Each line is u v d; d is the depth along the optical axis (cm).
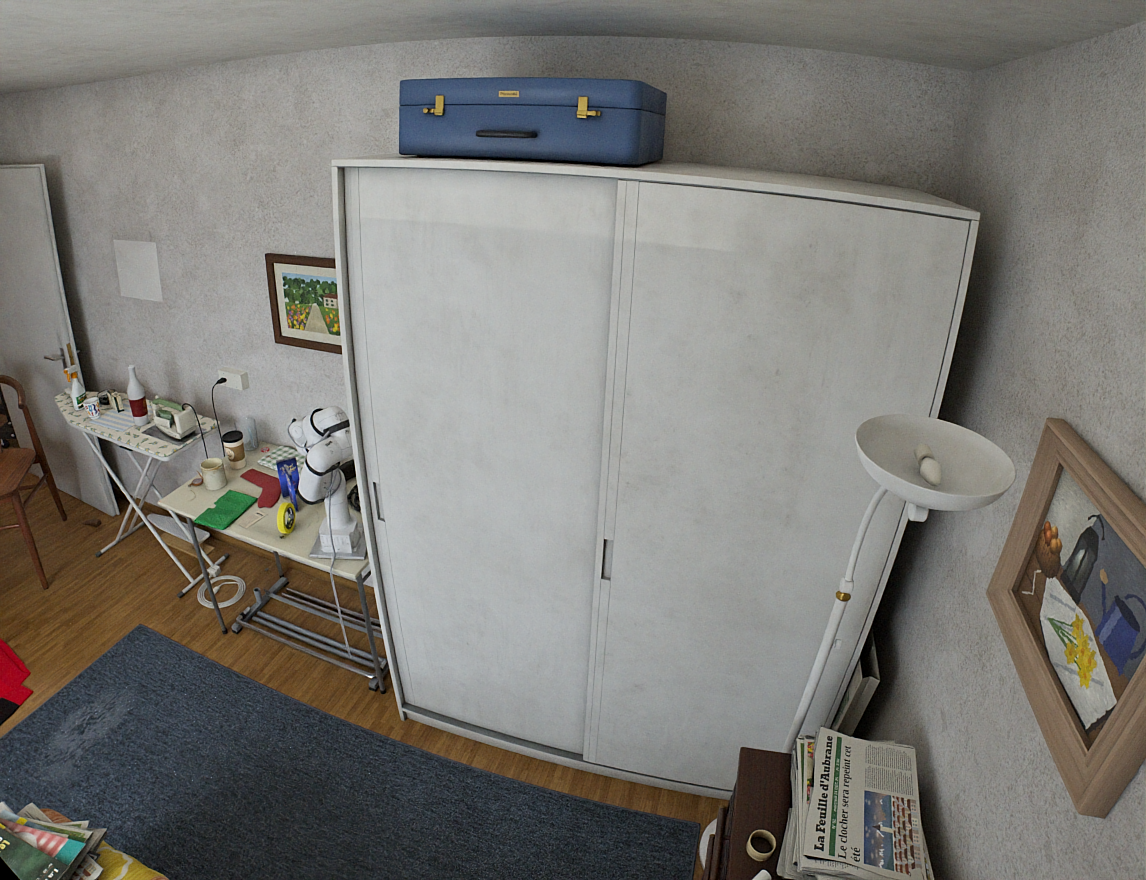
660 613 162.8
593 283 140.7
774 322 131.0
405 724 209.9
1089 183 90.2
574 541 164.6
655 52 174.1
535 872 158.9
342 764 188.1
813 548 145.4
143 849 148.4
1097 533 75.6
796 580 149.4
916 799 104.6
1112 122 82.6
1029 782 78.6
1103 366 82.7
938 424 95.1
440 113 141.4
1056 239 102.5
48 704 186.9
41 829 107.0
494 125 140.1
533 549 169.0
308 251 225.1
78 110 236.7
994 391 126.8
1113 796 60.4
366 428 170.6
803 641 154.9
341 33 165.8
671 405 142.8
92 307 273.1
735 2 115.4
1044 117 108.1
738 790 116.7
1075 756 67.2
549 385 151.5
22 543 266.6
